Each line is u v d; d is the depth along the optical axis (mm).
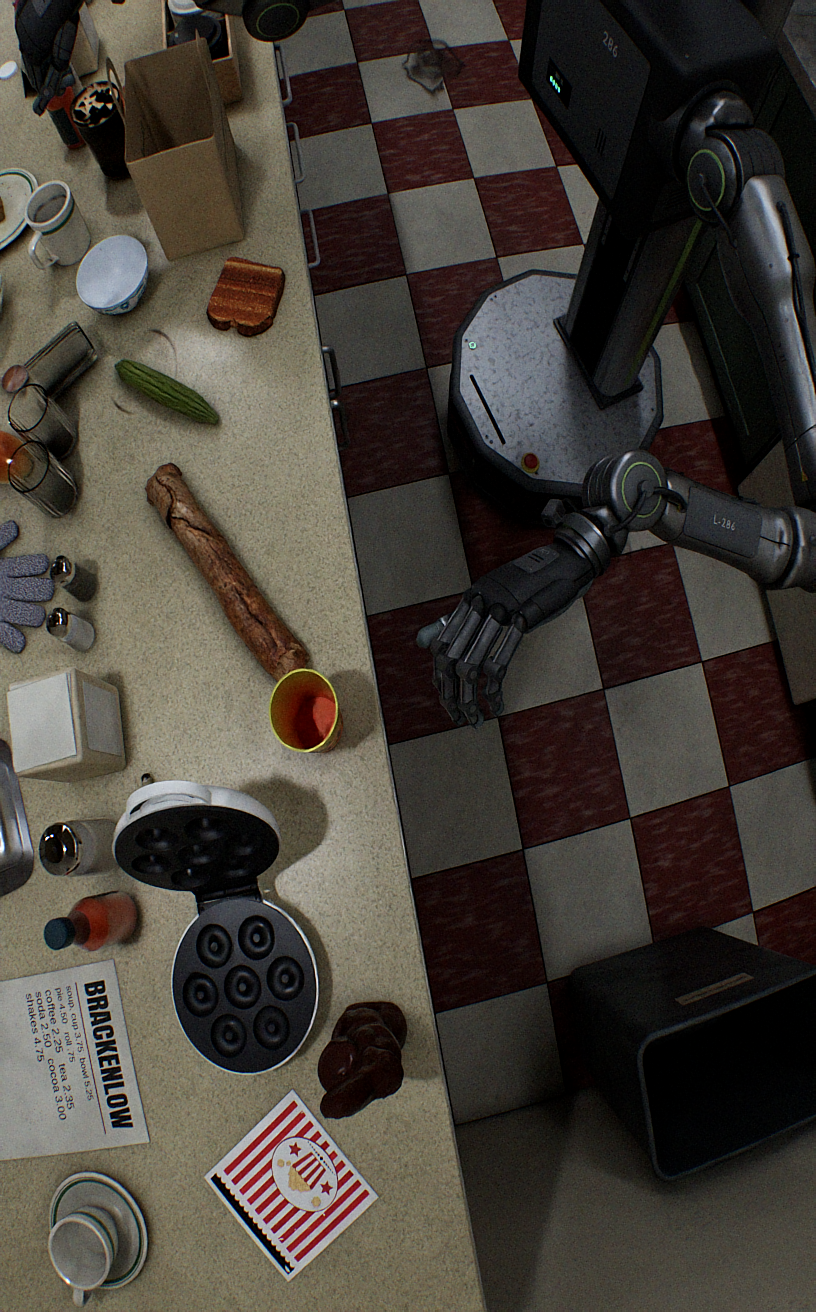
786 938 1671
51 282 1018
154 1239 759
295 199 1034
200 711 885
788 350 742
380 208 2101
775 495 1661
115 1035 808
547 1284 925
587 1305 850
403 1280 747
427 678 1820
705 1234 918
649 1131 1060
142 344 988
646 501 663
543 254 2058
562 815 1748
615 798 1753
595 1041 1429
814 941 1666
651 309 1343
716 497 699
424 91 2203
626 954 1648
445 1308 738
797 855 1710
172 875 753
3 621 904
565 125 968
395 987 818
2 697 893
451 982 1678
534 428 1666
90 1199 760
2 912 839
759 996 1095
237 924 789
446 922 1705
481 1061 1639
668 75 711
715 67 696
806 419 743
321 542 924
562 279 1747
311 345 980
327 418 957
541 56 935
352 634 900
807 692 1659
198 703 887
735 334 1691
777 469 1628
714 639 1824
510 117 2173
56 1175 774
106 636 906
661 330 2003
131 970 825
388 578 1871
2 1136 780
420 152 2145
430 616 1850
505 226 2080
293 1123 786
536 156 2137
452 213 2093
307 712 880
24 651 905
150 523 934
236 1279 749
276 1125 786
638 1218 1024
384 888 841
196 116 995
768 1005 1375
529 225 2080
